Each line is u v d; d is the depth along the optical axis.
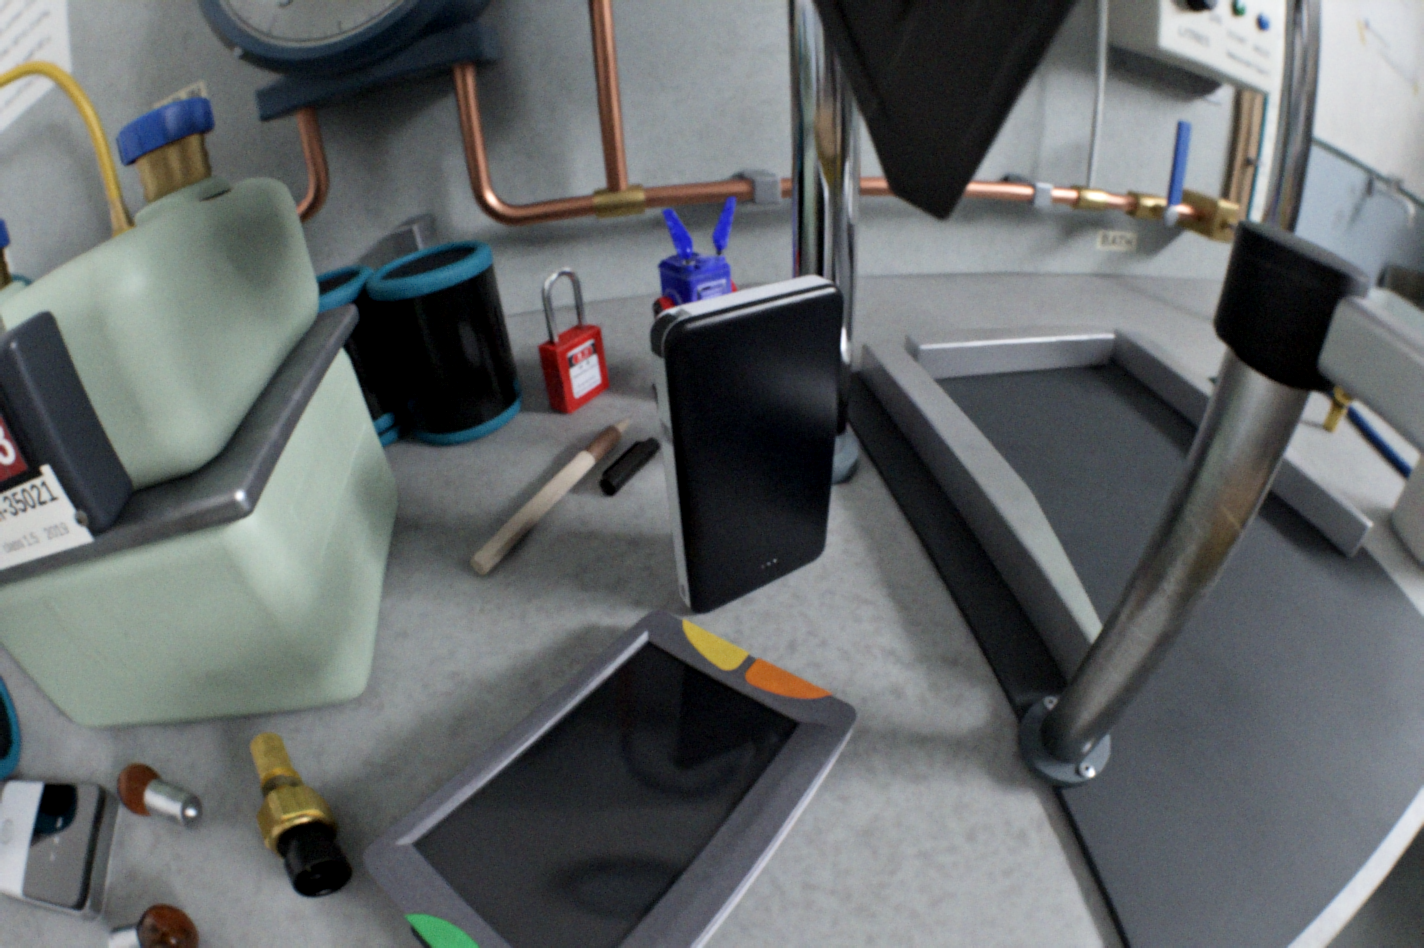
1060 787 0.156
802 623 0.232
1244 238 0.075
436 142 0.427
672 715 0.183
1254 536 0.231
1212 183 0.521
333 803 0.166
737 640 0.227
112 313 0.099
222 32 0.249
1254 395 0.083
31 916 0.080
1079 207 0.484
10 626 0.121
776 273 0.545
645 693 0.191
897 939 0.130
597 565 0.265
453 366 0.324
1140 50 0.399
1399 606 0.166
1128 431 0.318
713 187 0.447
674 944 0.116
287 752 0.181
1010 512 0.231
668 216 0.308
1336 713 0.140
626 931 0.120
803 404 0.204
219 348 0.139
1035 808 0.156
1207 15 0.332
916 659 0.212
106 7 0.246
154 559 0.136
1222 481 0.094
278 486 0.165
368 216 0.450
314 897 0.130
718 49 0.419
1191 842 0.126
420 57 0.324
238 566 0.148
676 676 0.198
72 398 0.097
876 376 0.355
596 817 0.150
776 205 0.507
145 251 0.105
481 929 0.115
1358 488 0.251
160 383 0.115
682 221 0.505
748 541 0.225
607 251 0.511
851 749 0.185
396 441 0.364
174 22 0.290
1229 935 0.095
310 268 0.217
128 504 0.127
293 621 0.167
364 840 0.156
